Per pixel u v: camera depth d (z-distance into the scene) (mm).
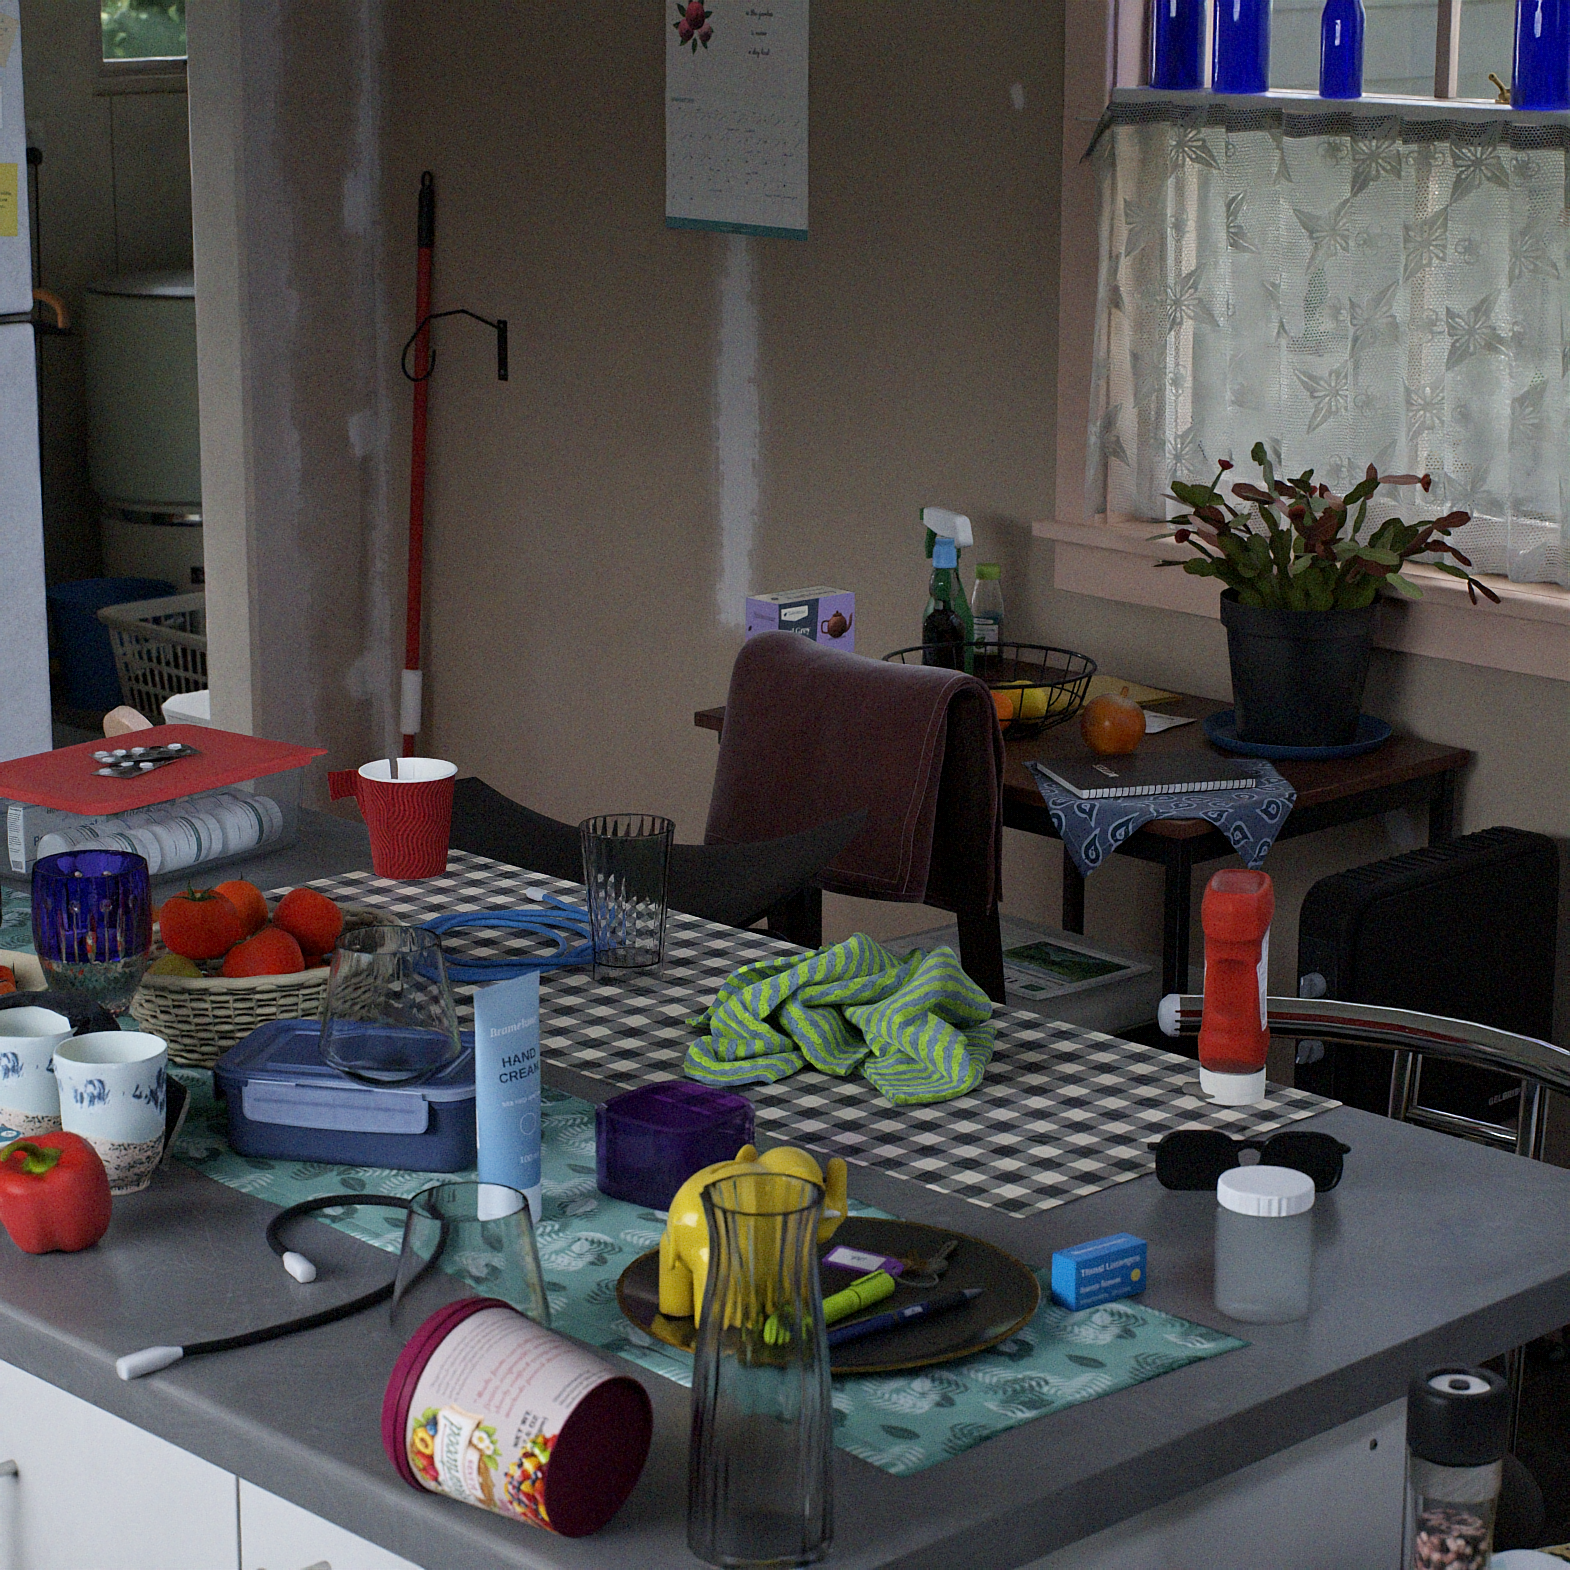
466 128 5944
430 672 6231
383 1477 2175
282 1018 2882
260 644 6134
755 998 2902
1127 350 5029
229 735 3604
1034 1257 2520
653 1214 2596
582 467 5876
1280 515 4803
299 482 6133
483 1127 2549
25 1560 2513
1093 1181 2662
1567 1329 4670
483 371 6010
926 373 5318
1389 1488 2441
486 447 6035
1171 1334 2387
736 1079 2864
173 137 8995
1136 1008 4679
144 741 3588
